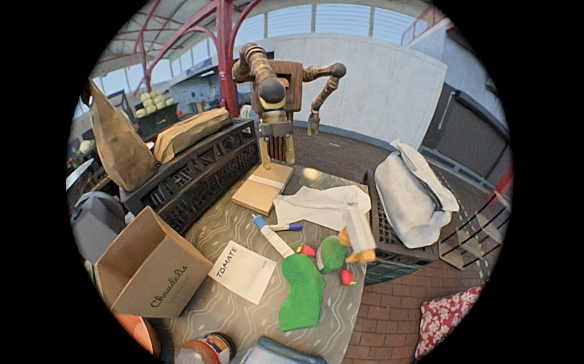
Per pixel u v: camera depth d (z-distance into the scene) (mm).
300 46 2339
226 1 1155
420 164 365
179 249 167
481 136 1211
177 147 283
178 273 162
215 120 398
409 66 1559
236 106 3252
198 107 5507
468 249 461
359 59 2040
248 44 315
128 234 130
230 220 395
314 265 278
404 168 454
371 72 2110
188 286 184
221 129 449
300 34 2113
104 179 506
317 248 336
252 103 812
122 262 103
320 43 2130
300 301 215
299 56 2529
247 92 7161
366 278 597
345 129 3294
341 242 194
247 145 543
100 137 79
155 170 239
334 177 589
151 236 187
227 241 337
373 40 1593
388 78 1999
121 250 107
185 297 171
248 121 519
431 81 1444
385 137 2875
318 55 2355
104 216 141
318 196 483
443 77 1191
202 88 7382
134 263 132
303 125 3756
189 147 334
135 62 4815
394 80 1953
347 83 2536
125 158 140
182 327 119
